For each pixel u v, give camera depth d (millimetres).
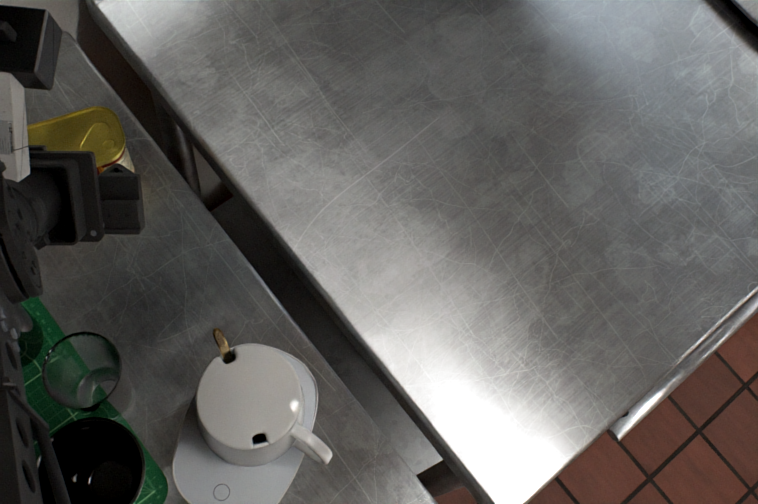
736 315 996
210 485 769
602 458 1745
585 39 997
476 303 874
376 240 885
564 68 980
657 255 915
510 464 824
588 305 887
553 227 912
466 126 941
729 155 966
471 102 952
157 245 858
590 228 917
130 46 929
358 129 926
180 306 840
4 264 486
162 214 869
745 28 1028
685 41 1012
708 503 1738
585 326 879
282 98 928
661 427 1780
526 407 844
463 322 866
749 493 1754
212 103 917
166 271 850
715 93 992
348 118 929
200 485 768
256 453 709
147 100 1226
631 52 998
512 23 993
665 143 962
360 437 817
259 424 694
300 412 723
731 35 1022
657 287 903
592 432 843
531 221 912
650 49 1002
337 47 957
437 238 894
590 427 845
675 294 902
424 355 850
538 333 871
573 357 867
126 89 1166
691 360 970
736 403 1815
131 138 893
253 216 902
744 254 927
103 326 825
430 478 1129
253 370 708
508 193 920
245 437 691
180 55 932
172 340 828
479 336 863
